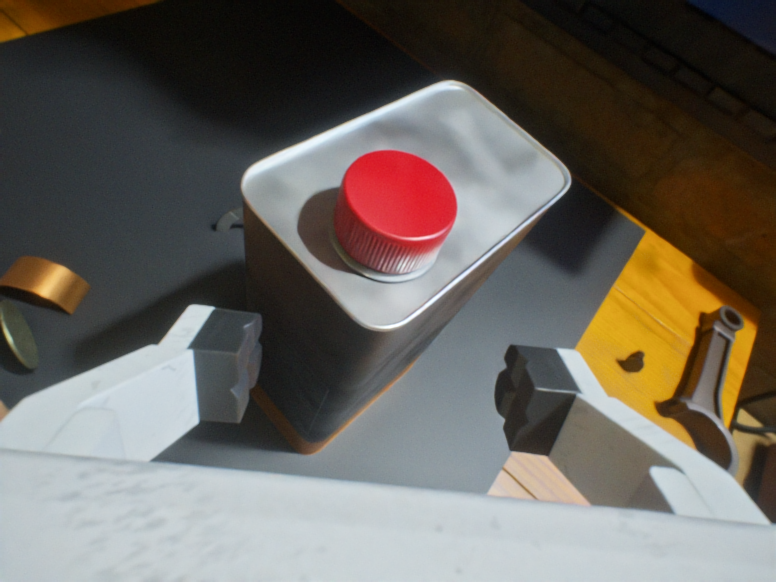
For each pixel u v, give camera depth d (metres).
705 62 0.360
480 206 0.145
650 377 0.371
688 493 0.064
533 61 0.452
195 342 0.081
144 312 0.292
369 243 0.109
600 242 0.437
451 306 0.179
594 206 0.463
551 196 0.156
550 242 0.420
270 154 0.389
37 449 0.056
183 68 0.417
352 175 0.112
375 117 0.155
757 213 0.407
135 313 0.290
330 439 0.271
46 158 0.333
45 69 0.376
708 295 0.440
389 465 0.281
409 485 0.278
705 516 0.061
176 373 0.078
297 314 0.141
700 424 0.344
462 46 0.491
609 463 0.079
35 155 0.332
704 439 0.345
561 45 0.429
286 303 0.143
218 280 0.317
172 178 0.351
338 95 0.453
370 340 0.119
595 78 0.425
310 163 0.136
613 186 0.476
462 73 0.511
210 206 0.347
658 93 0.392
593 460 0.082
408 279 0.121
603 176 0.477
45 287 0.265
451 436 0.300
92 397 0.065
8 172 0.319
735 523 0.053
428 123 0.160
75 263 0.298
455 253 0.132
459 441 0.300
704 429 0.343
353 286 0.118
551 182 0.160
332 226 0.124
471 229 0.139
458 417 0.309
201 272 0.317
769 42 0.201
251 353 0.096
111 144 0.354
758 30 0.201
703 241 0.452
